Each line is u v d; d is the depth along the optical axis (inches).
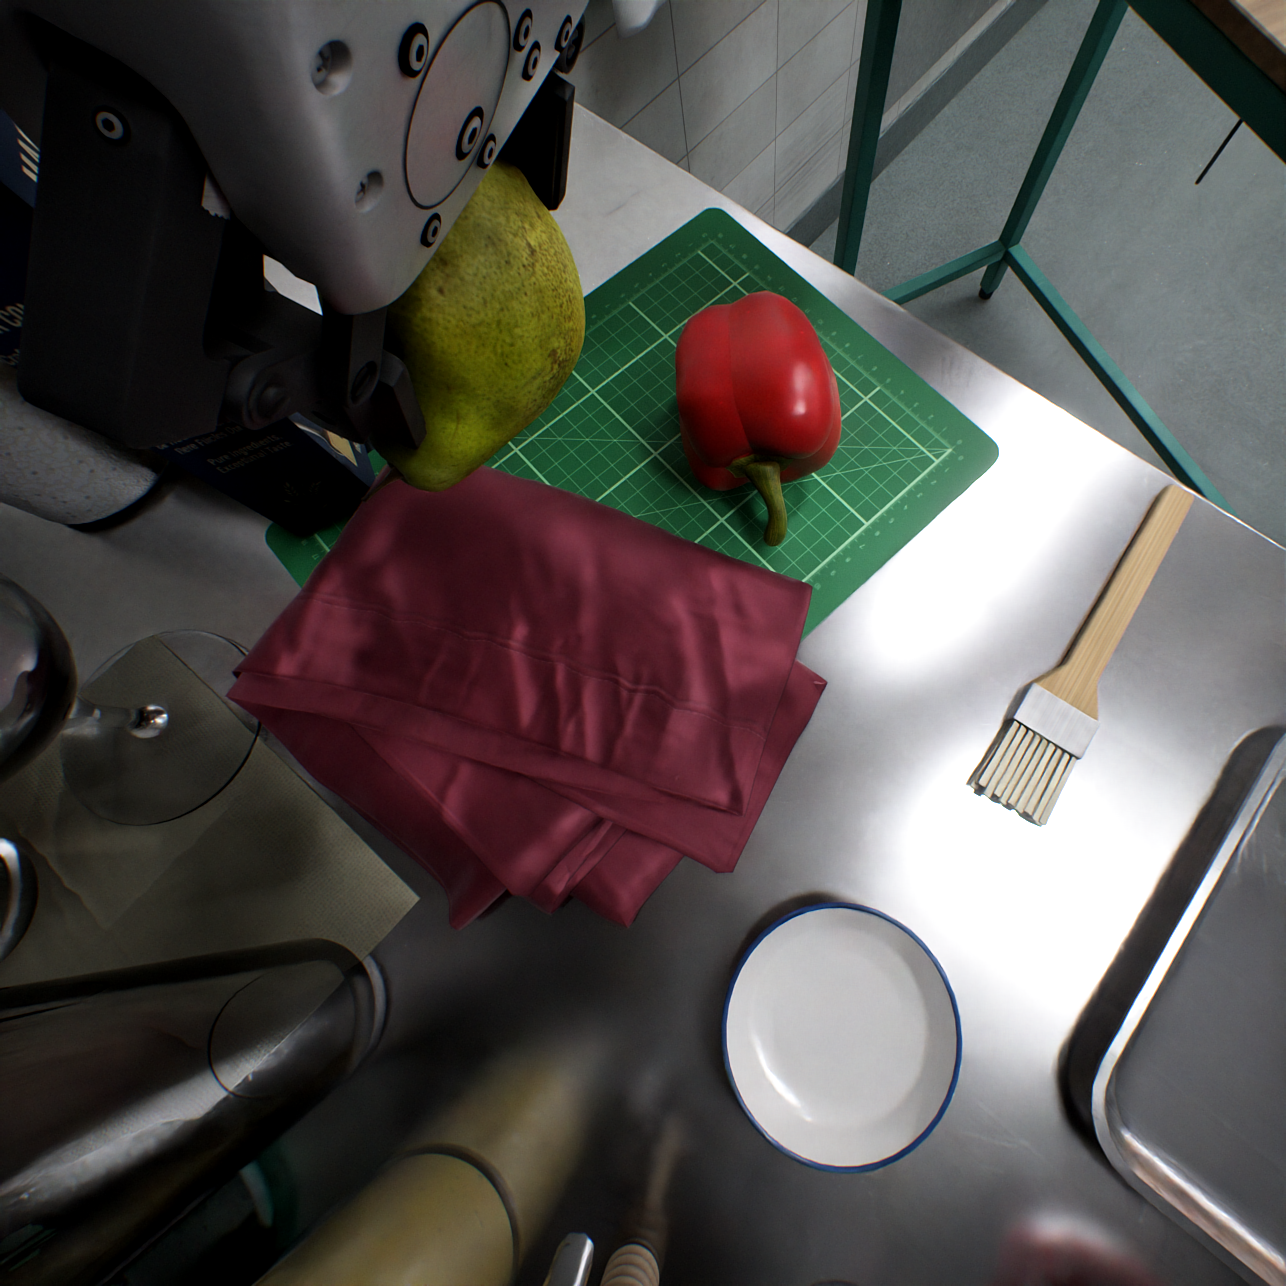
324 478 11.49
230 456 10.25
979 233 53.63
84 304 3.13
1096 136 56.38
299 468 11.06
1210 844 10.98
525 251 6.55
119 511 12.80
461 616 11.34
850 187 34.91
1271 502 46.89
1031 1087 10.04
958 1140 9.85
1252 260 52.70
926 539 12.53
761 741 11.17
